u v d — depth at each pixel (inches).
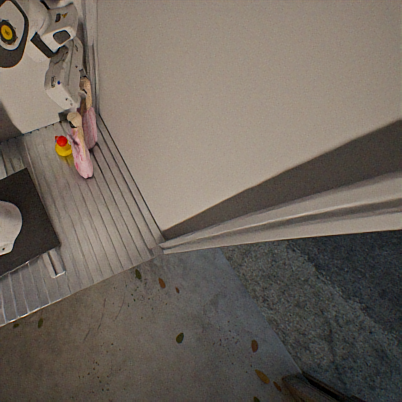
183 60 11.44
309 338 45.09
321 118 6.81
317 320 46.19
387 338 44.83
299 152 7.70
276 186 8.99
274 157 8.60
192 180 14.91
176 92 13.01
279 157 8.42
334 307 46.99
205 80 10.49
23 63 22.87
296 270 49.89
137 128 21.01
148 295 48.95
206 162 12.71
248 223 9.68
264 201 9.82
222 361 43.81
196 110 11.89
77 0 19.64
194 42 10.31
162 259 51.90
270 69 7.61
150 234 26.14
